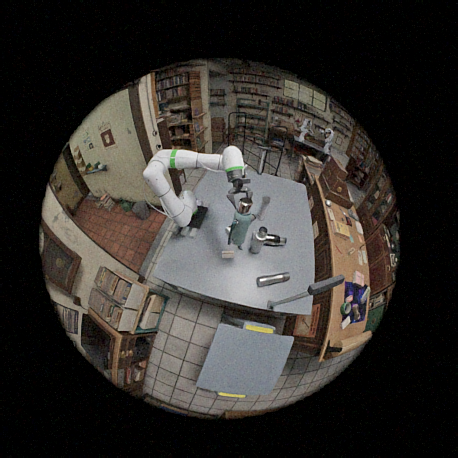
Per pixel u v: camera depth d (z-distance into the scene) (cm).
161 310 154.4
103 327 70.9
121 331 85.2
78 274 72.0
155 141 129.2
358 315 59.4
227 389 59.6
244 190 71.6
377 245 128.4
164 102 180.8
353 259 89.4
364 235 177.5
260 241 95.2
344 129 205.6
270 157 341.5
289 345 77.1
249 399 87.3
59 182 151.6
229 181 71.0
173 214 91.2
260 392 55.0
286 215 133.7
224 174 167.0
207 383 63.2
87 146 120.8
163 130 150.1
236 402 85.1
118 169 170.5
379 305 78.9
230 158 65.1
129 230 223.0
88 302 77.2
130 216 239.4
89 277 85.8
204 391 99.4
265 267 107.6
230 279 103.6
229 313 159.6
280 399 76.4
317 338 74.1
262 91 223.0
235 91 243.7
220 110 331.8
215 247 117.0
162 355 127.4
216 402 86.1
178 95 163.6
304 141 266.0
